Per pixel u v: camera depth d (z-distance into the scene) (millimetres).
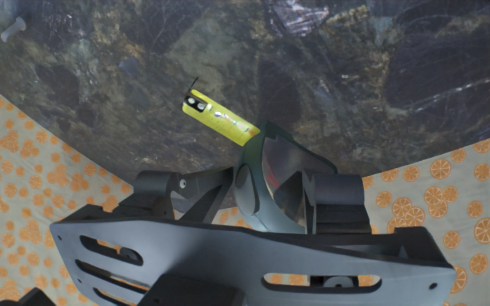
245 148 177
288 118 394
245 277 62
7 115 539
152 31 306
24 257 484
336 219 80
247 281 62
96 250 80
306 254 55
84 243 81
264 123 175
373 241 67
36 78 434
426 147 361
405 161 405
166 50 331
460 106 273
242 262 60
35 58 381
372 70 283
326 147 429
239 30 285
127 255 95
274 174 154
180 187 120
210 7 265
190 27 293
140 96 424
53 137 645
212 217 152
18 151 550
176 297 60
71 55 364
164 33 307
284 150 169
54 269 538
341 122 372
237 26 281
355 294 55
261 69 328
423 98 289
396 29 228
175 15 281
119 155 639
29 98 509
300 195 157
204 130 467
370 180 460
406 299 51
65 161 659
